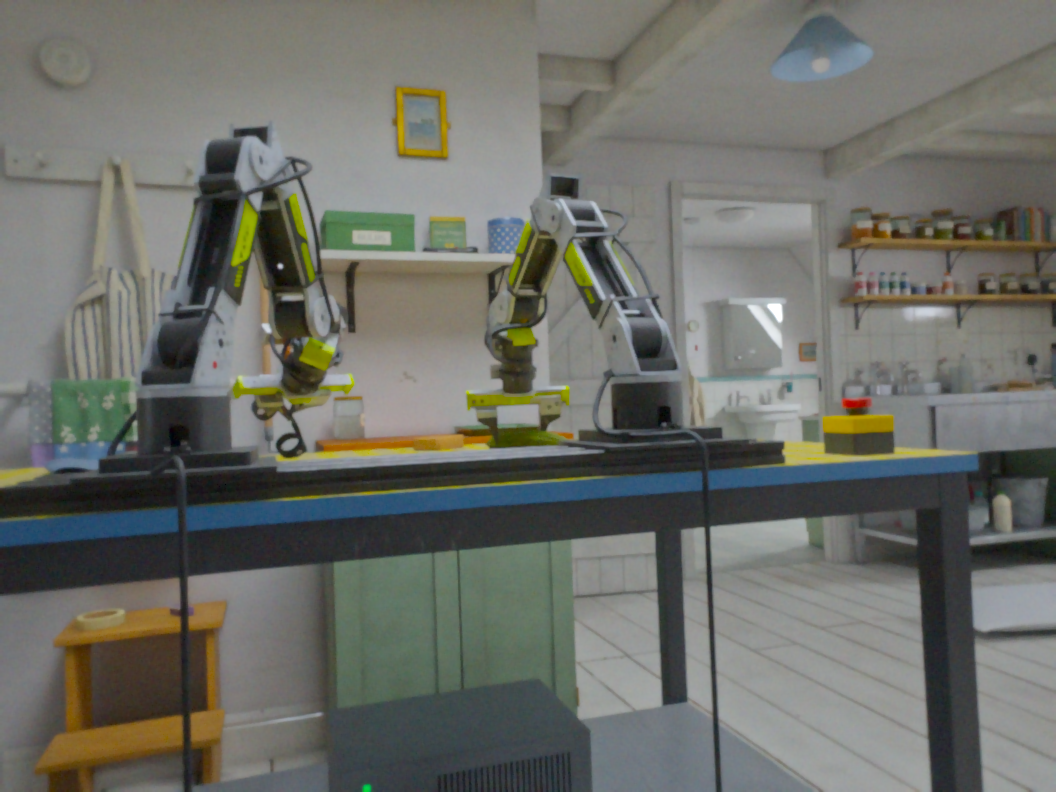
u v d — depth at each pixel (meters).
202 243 1.027
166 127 2.272
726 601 3.831
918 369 4.755
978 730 1.155
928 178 4.808
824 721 2.423
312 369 1.257
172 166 2.258
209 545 0.857
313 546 0.888
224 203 1.059
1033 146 4.478
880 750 2.224
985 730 2.339
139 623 2.073
